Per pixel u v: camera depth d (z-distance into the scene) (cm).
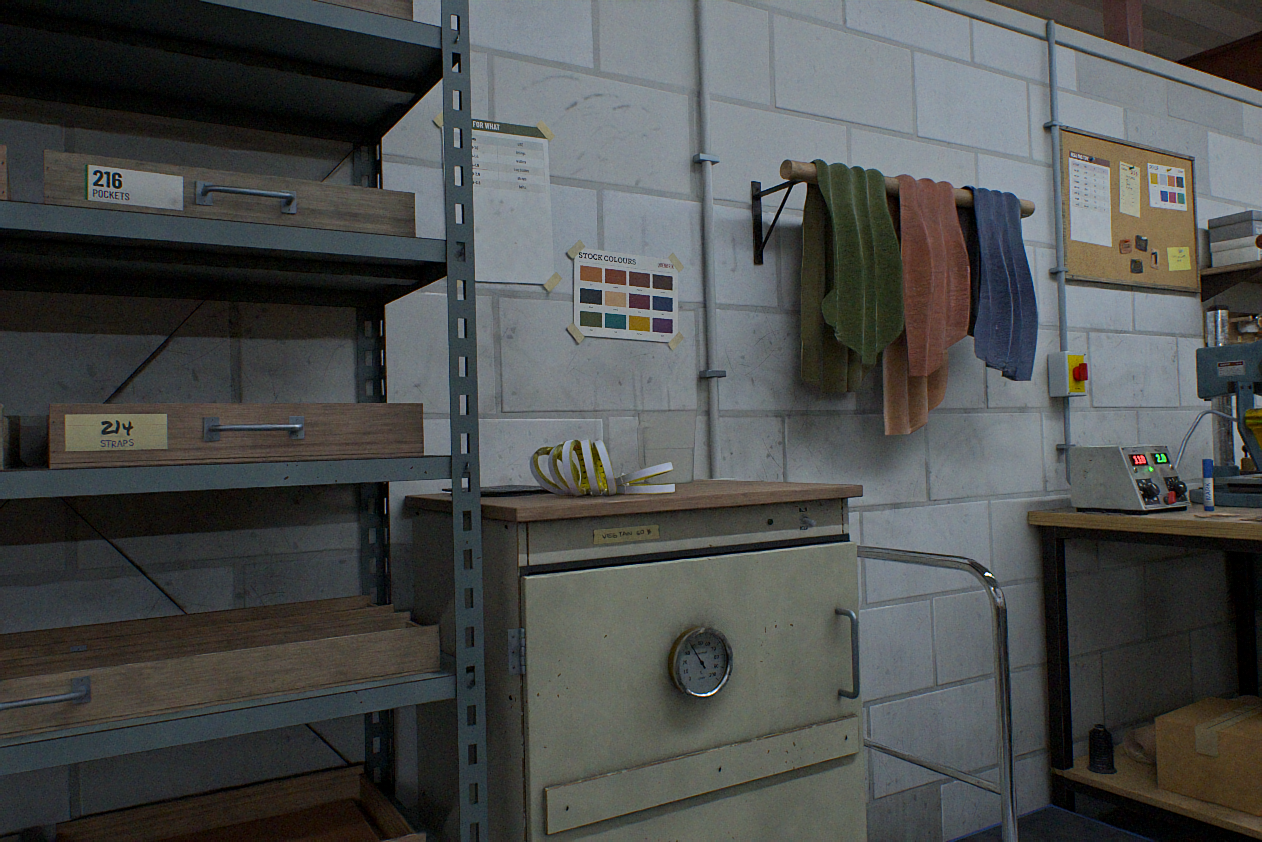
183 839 133.9
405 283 142.7
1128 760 247.8
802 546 150.2
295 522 153.4
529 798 123.2
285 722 109.9
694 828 136.0
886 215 201.3
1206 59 491.3
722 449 198.4
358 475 115.4
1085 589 261.0
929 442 231.0
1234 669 299.2
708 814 137.3
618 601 130.9
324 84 136.5
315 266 132.5
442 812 151.1
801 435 209.8
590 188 184.6
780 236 209.1
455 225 122.8
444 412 167.3
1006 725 154.0
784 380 208.0
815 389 212.6
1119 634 268.4
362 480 115.6
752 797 141.6
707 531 141.4
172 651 117.5
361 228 121.5
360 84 136.9
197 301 147.2
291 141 155.5
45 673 110.5
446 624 148.7
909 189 207.6
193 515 145.6
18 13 115.3
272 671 112.2
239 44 126.6
